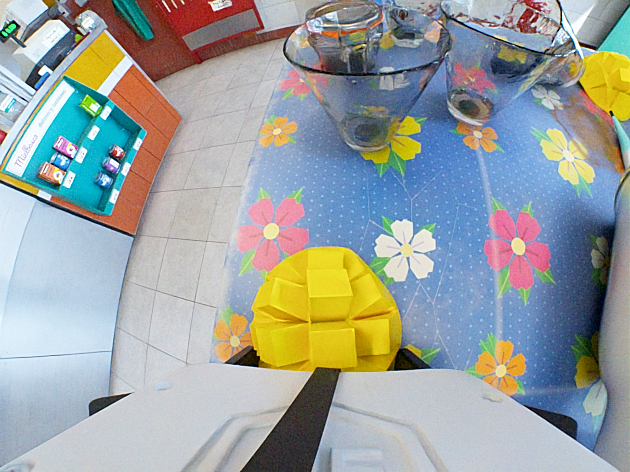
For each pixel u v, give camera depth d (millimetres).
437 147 155
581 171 116
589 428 64
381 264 140
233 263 165
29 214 593
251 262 161
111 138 980
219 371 56
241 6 1286
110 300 1059
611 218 98
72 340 790
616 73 93
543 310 102
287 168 179
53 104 613
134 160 1177
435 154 153
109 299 1052
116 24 1284
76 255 853
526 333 101
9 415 394
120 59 885
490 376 100
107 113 827
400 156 160
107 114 829
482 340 109
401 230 143
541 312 102
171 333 978
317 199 164
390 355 106
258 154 192
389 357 105
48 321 677
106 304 1029
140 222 1280
